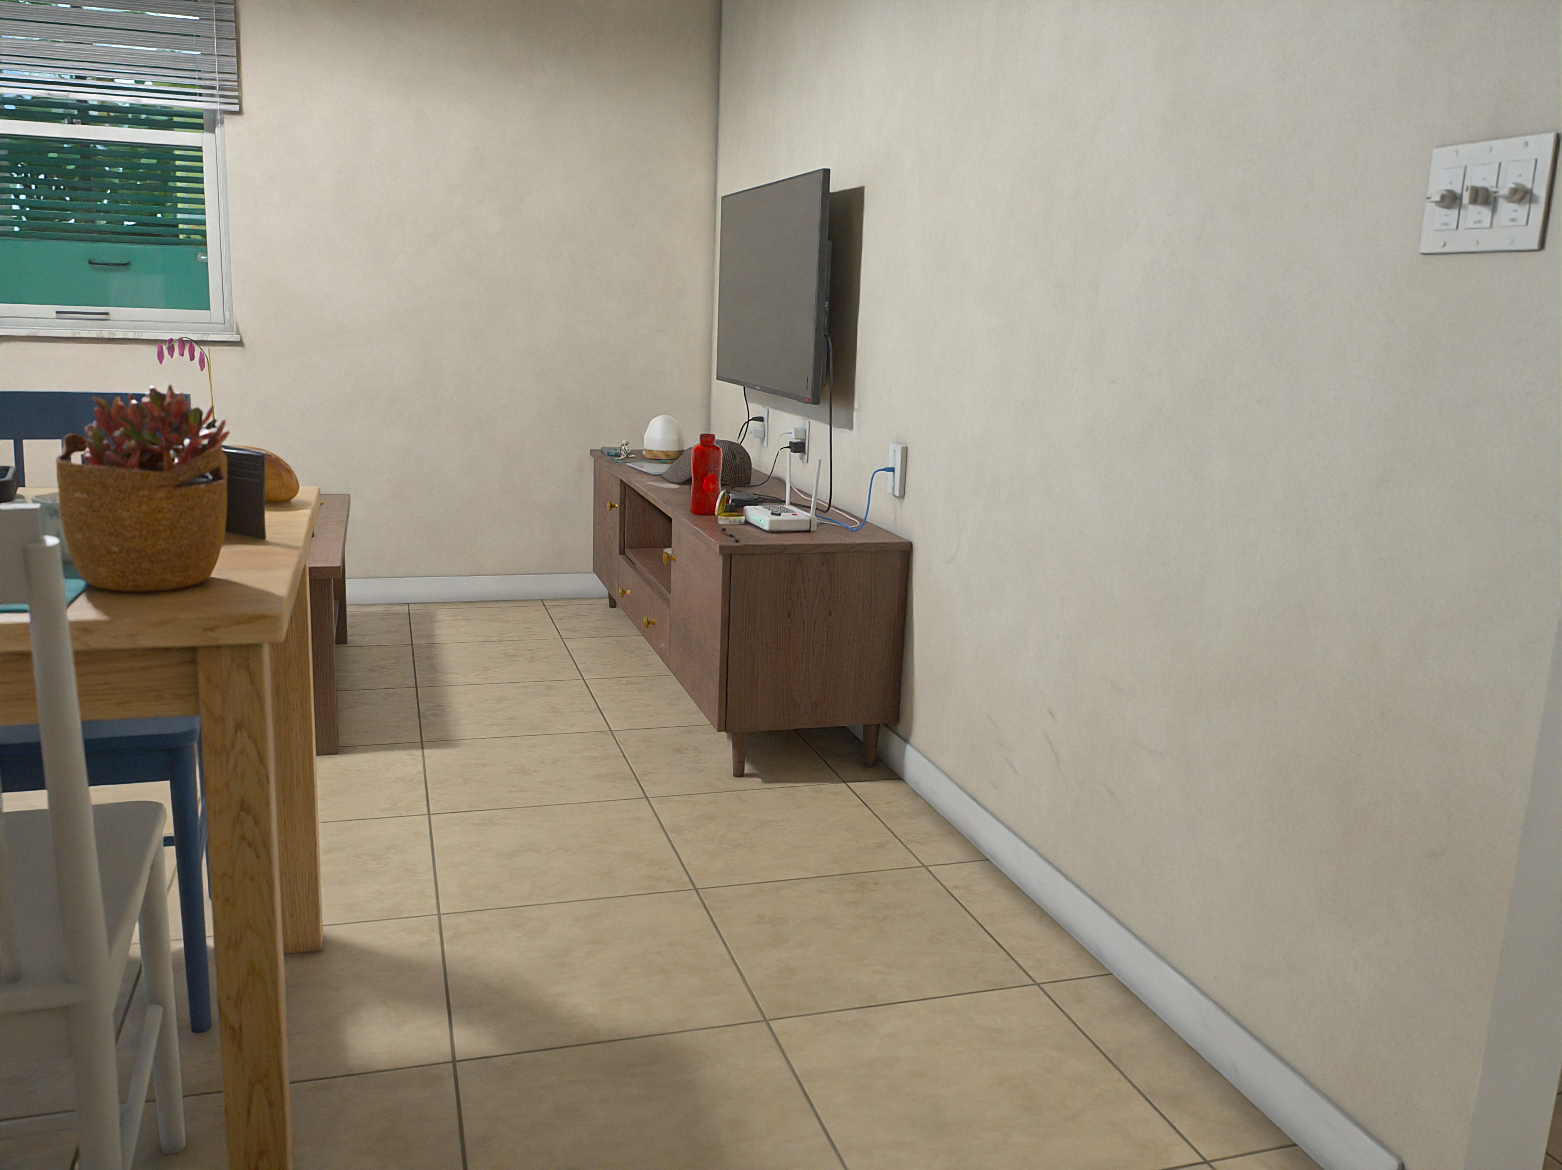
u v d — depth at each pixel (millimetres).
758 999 1987
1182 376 1898
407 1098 1705
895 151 2922
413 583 4427
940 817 2738
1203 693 1869
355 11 4011
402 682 3531
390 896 2276
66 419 2027
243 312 4096
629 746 3098
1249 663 1767
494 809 2683
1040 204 2291
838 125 3275
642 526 3986
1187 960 1922
